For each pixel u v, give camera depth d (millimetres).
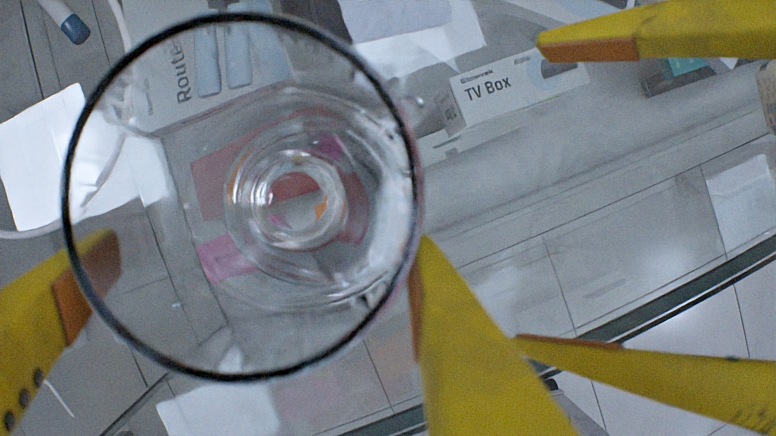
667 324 1289
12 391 86
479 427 70
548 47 171
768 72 257
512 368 82
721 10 141
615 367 142
